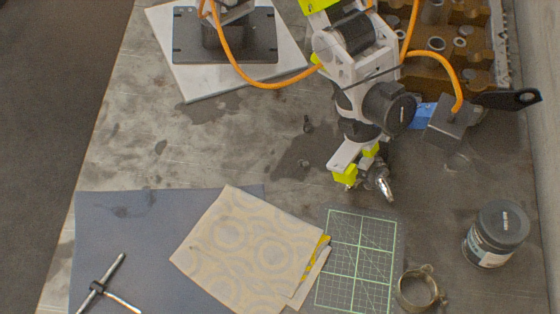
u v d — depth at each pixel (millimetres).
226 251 962
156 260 958
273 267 953
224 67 1149
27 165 2043
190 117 1099
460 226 1020
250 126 1097
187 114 1102
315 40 861
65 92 2202
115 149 1056
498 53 1060
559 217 990
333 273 962
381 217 1016
